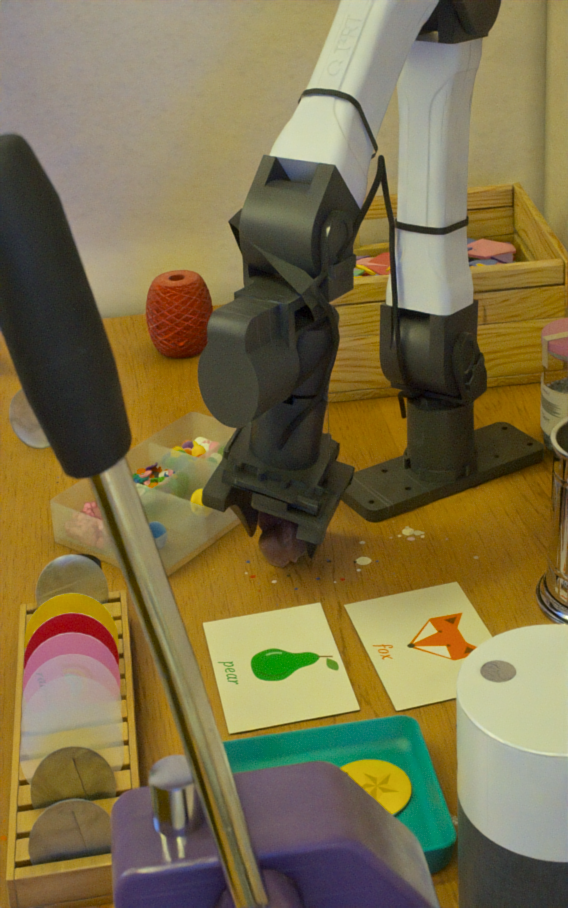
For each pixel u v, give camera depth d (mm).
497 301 1492
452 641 1128
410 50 1212
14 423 1468
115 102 1705
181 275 1648
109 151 1723
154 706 1085
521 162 1796
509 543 1251
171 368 1624
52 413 485
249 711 1069
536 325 1503
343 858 600
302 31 1706
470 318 1289
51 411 485
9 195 458
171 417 1515
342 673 1102
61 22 1666
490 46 1742
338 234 1076
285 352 1067
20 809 955
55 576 1147
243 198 1764
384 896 610
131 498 509
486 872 811
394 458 1375
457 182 1248
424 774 977
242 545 1279
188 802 600
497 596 1181
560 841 777
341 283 1087
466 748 802
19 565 1276
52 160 1718
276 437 1130
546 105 1769
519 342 1508
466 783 811
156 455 1442
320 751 1011
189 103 1717
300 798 620
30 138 1706
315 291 1064
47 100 1694
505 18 1733
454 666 1100
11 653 1159
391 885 608
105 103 1704
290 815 611
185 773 605
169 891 594
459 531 1274
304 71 1722
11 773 1029
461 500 1322
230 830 559
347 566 1237
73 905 907
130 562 515
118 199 1744
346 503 1328
